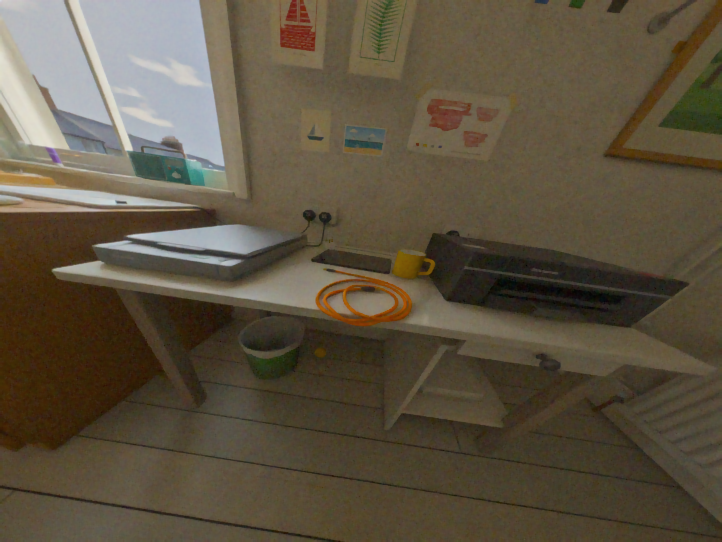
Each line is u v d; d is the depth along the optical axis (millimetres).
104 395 620
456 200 763
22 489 476
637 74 550
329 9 536
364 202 797
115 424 621
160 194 854
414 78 593
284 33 510
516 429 575
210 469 552
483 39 541
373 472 594
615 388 891
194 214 752
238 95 640
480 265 389
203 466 556
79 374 548
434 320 357
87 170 861
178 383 608
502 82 582
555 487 620
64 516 446
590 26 513
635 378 851
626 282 381
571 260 447
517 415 577
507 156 675
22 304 425
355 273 543
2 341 412
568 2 496
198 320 917
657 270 840
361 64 528
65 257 468
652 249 796
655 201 707
